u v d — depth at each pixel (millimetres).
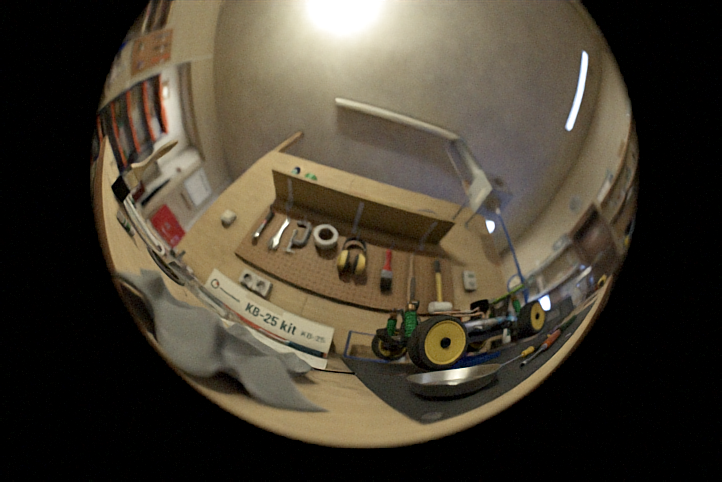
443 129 1476
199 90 1351
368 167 1868
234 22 1069
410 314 261
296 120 1705
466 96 1257
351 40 1185
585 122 783
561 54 585
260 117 1754
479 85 1169
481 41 941
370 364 263
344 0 954
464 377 69
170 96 1426
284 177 857
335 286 621
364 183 1273
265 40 1228
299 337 280
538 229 1645
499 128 1320
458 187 1786
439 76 1225
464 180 1718
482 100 1233
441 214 1168
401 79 1311
